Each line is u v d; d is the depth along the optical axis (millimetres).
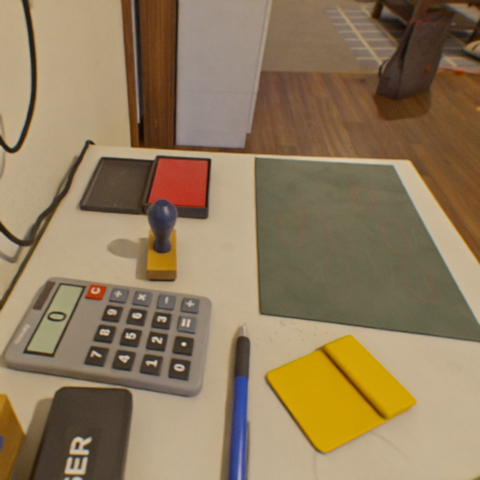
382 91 2594
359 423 279
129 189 487
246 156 555
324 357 315
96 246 414
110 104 790
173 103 1983
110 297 344
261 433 276
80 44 594
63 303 341
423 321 345
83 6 599
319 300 359
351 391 295
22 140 351
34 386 299
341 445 269
